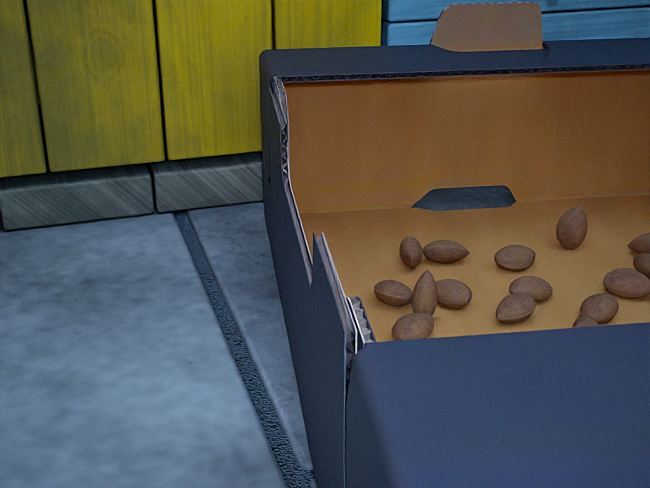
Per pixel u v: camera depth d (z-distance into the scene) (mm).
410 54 663
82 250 686
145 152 721
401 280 629
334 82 697
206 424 487
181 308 604
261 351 553
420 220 724
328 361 356
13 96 673
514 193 758
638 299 603
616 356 286
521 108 727
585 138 746
